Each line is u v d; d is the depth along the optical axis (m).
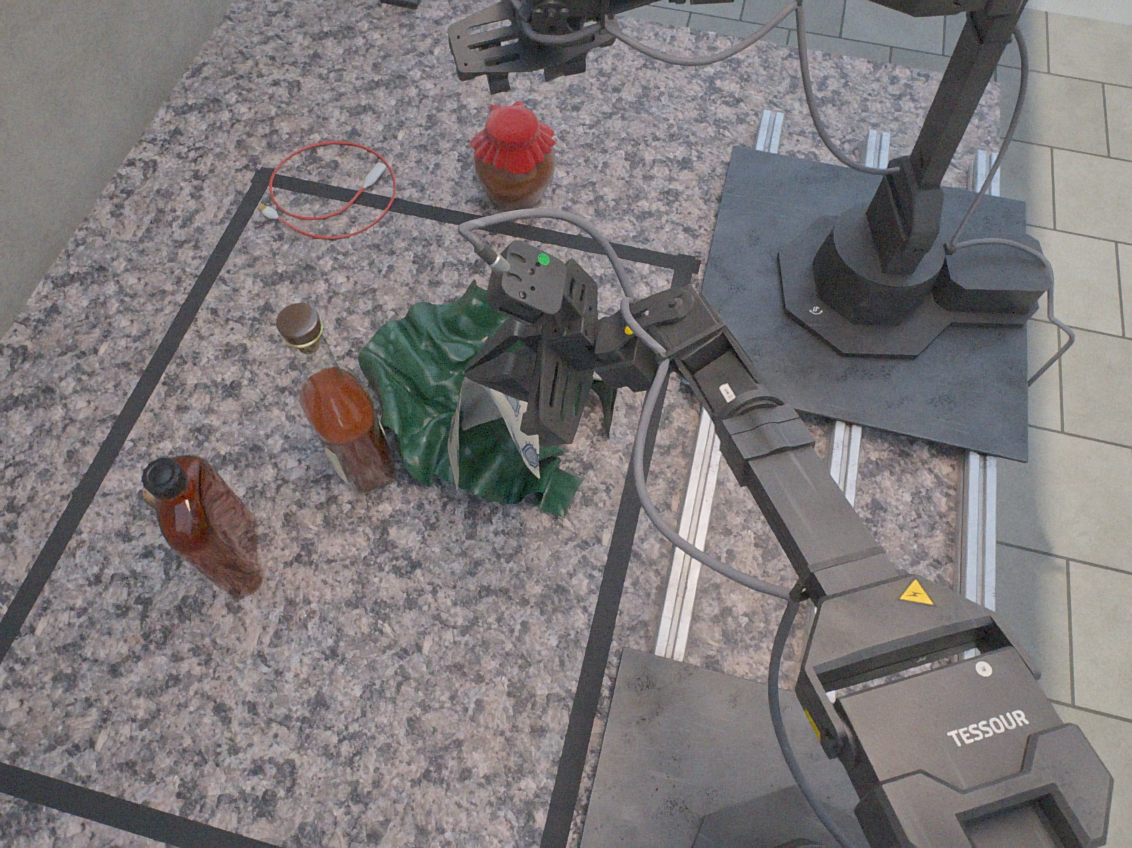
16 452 0.934
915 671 0.827
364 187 1.112
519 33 0.737
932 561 0.881
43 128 1.058
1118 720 1.573
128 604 0.854
